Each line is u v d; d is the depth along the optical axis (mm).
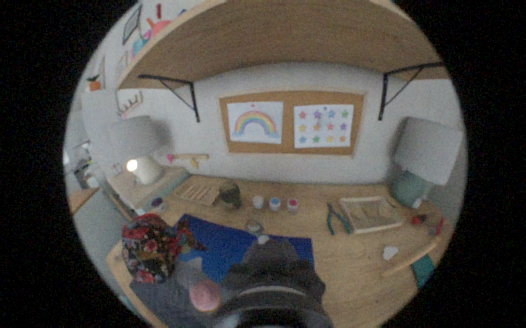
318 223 267
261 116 348
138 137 289
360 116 281
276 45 177
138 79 159
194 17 70
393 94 218
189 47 135
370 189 351
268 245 86
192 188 414
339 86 265
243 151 426
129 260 66
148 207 313
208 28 101
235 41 152
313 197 362
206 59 200
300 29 121
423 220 134
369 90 243
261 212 321
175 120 426
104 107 325
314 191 390
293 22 105
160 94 373
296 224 273
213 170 522
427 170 136
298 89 287
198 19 77
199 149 477
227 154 443
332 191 378
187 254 188
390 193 296
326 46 161
